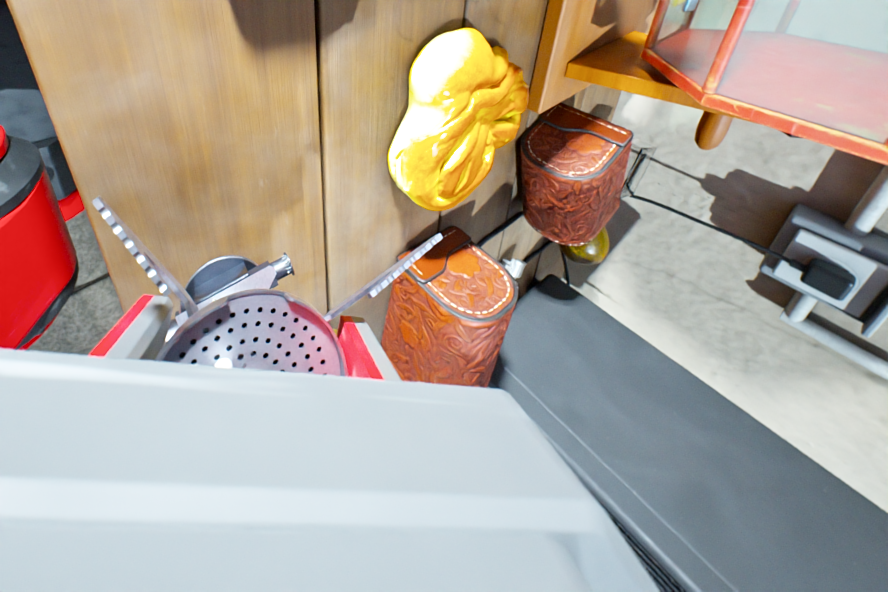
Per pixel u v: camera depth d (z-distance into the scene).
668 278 0.745
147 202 0.221
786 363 0.638
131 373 0.062
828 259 0.530
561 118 0.477
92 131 0.192
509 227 0.562
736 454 0.482
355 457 0.054
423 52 0.305
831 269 0.518
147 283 0.239
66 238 0.367
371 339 0.115
